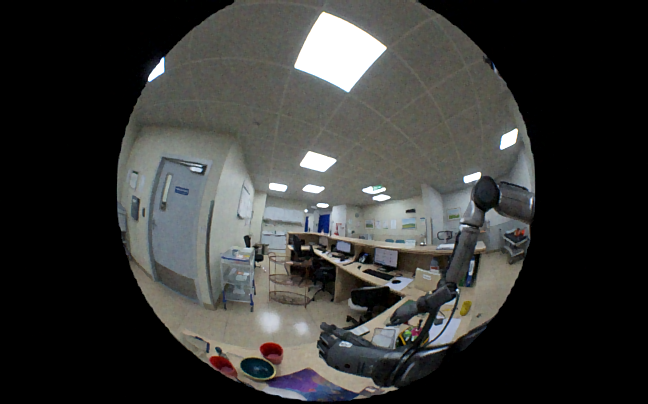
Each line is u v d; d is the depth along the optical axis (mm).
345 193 4556
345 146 1835
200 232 987
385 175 2766
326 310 1402
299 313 1270
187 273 756
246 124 1340
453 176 2304
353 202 6191
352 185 3616
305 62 672
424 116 1028
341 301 1670
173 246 744
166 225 744
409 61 511
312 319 1162
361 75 764
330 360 56
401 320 205
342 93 977
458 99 603
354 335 88
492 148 845
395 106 1020
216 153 1283
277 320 1023
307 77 818
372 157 2073
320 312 1343
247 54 490
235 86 773
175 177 951
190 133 1069
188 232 951
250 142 1735
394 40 375
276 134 1590
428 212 2736
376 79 777
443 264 899
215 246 1216
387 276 1188
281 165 2555
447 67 364
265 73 726
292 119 1332
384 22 240
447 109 800
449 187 3107
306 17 270
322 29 385
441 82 549
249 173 3009
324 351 74
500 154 781
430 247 1015
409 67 564
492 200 123
